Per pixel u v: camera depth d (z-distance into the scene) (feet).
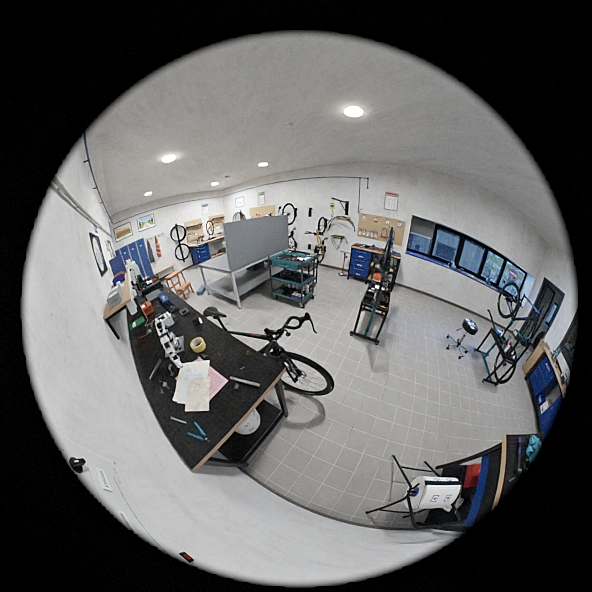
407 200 8.274
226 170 8.888
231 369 2.640
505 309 5.870
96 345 0.952
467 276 7.887
